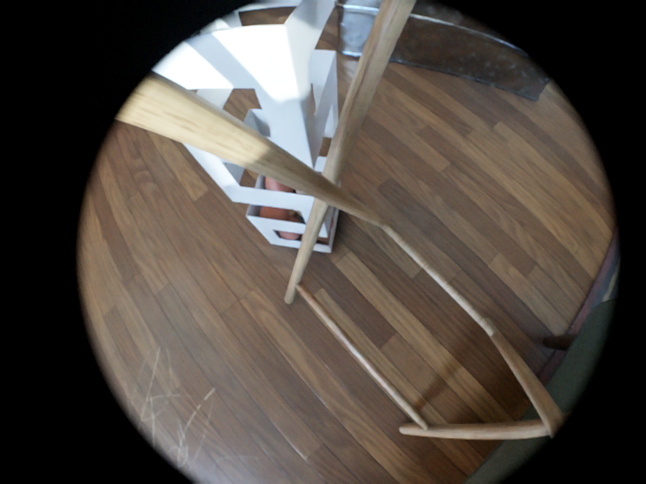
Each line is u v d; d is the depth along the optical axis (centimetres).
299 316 54.9
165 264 57.9
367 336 53.8
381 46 15.6
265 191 33.8
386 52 16.0
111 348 51.6
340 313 55.2
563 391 31.1
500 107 74.0
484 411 49.3
